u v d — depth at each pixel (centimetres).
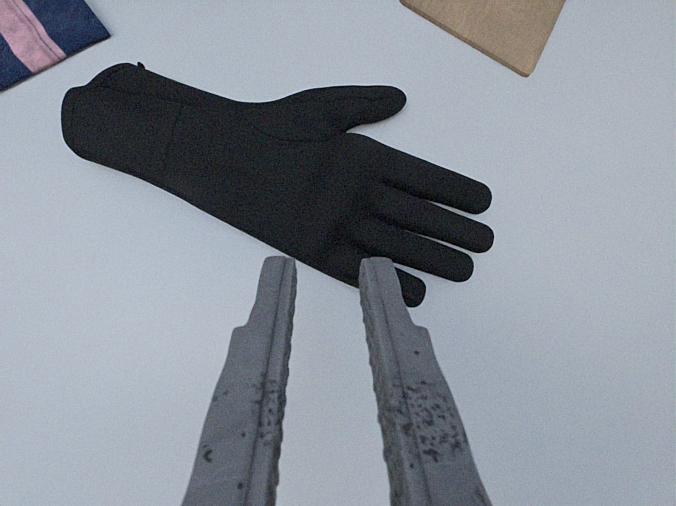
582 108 23.7
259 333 7.9
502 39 23.1
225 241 19.2
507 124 22.7
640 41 25.3
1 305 17.3
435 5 22.8
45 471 16.6
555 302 21.5
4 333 17.1
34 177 18.3
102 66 19.6
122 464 17.0
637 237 23.0
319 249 18.0
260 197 17.5
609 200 23.0
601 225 22.7
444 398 6.7
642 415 21.3
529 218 22.0
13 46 18.3
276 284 9.7
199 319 18.5
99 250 18.2
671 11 26.1
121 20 20.1
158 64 20.0
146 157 17.3
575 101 23.7
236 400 6.5
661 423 21.4
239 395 6.5
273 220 17.6
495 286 21.1
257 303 9.0
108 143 17.2
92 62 19.5
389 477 6.5
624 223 23.0
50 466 16.6
